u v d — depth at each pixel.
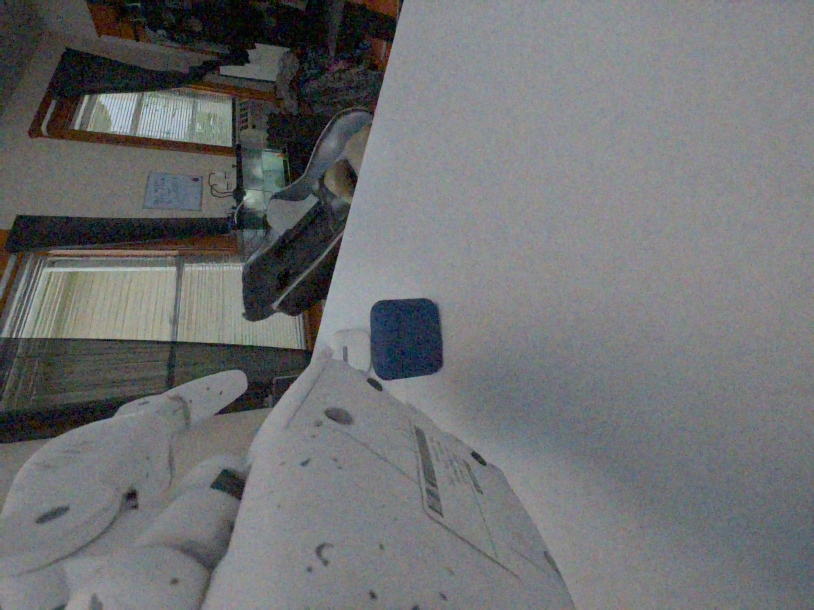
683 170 0.107
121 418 0.086
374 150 0.375
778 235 0.088
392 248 0.336
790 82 0.085
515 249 0.177
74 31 3.073
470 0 0.205
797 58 0.084
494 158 0.190
